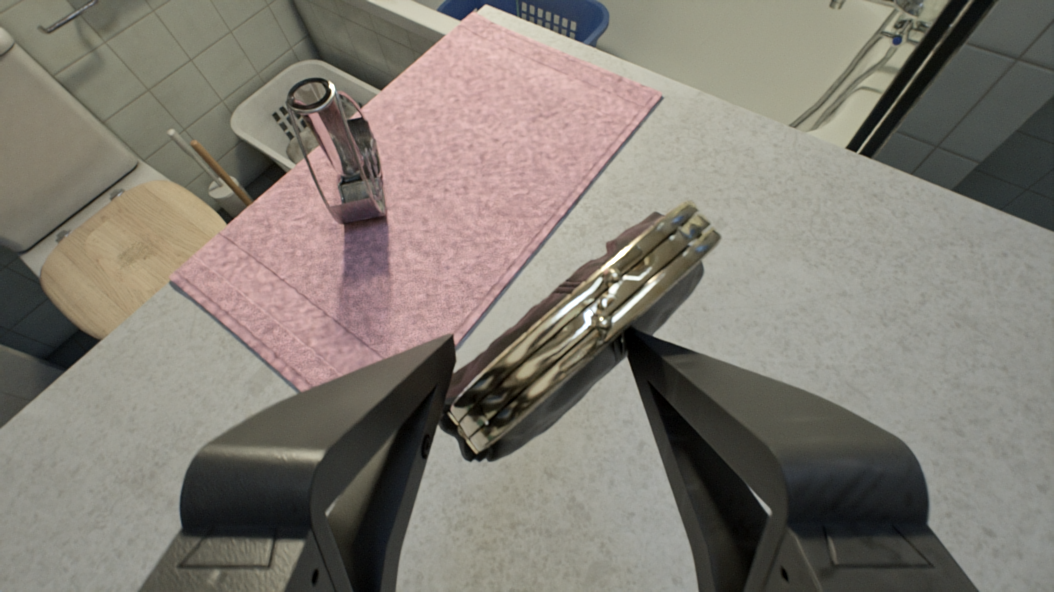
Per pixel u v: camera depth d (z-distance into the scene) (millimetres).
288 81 1696
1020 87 631
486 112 661
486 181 607
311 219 600
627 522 427
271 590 63
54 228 1238
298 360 515
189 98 1507
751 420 80
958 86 670
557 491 443
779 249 538
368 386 100
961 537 404
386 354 511
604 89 664
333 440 77
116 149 1259
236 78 1590
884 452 69
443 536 433
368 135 625
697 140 617
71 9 1192
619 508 433
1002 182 1418
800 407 83
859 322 494
